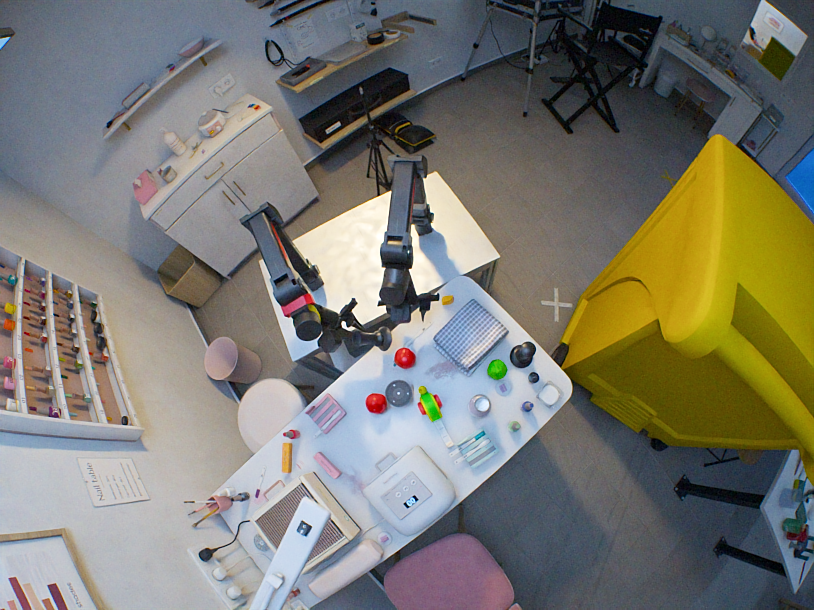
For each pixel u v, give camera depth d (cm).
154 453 89.4
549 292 174.0
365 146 217.1
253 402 127.2
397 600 107.6
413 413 95.3
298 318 73.0
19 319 50.5
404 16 142.4
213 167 133.0
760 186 39.6
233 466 128.1
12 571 20.2
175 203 131.9
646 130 191.5
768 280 36.4
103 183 112.9
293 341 112.3
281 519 84.5
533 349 83.8
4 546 21.7
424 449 92.6
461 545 109.9
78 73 57.1
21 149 57.8
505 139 202.6
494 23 180.3
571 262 175.9
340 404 98.8
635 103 200.0
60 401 56.2
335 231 120.0
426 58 187.9
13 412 38.2
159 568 58.4
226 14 86.4
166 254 183.7
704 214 47.1
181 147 126.7
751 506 77.9
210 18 83.1
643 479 143.1
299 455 97.1
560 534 144.9
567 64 220.6
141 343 123.2
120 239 146.6
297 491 85.9
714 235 41.4
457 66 210.5
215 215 157.3
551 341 168.1
